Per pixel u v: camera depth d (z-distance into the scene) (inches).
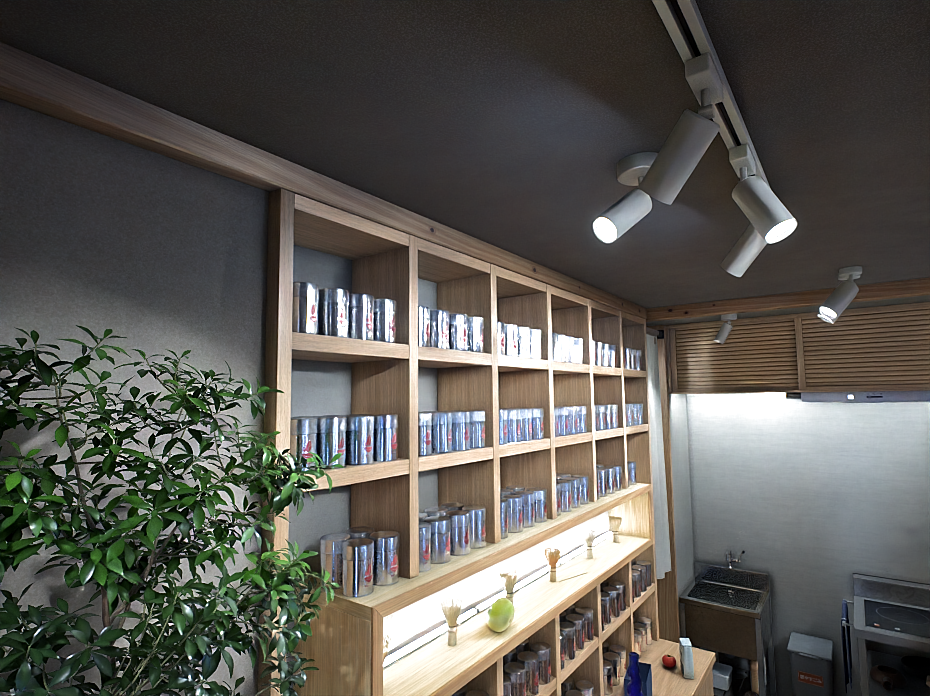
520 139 36.17
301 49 26.63
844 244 62.50
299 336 39.14
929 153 39.03
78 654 22.20
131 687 22.99
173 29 25.09
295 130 34.61
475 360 57.32
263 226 38.94
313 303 40.85
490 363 59.67
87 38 25.64
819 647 118.39
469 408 61.41
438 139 36.04
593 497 80.61
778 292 91.31
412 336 49.22
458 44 26.40
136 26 24.86
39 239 28.01
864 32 25.88
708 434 140.72
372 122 33.72
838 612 121.77
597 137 36.02
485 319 60.87
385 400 50.25
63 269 28.79
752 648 116.72
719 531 137.65
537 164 40.08
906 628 100.34
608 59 27.71
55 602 27.61
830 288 88.38
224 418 35.63
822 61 28.09
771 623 128.17
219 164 34.73
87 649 22.23
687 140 27.47
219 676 34.29
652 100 31.60
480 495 59.72
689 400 144.13
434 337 53.51
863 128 35.24
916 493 115.00
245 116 32.83
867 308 107.85
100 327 30.05
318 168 40.32
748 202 35.57
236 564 35.68
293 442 39.23
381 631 41.18
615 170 41.31
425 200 47.07
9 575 26.20
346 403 52.58
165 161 33.53
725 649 119.87
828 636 122.60
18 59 26.34
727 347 124.33
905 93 31.18
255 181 37.49
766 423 132.84
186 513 25.35
